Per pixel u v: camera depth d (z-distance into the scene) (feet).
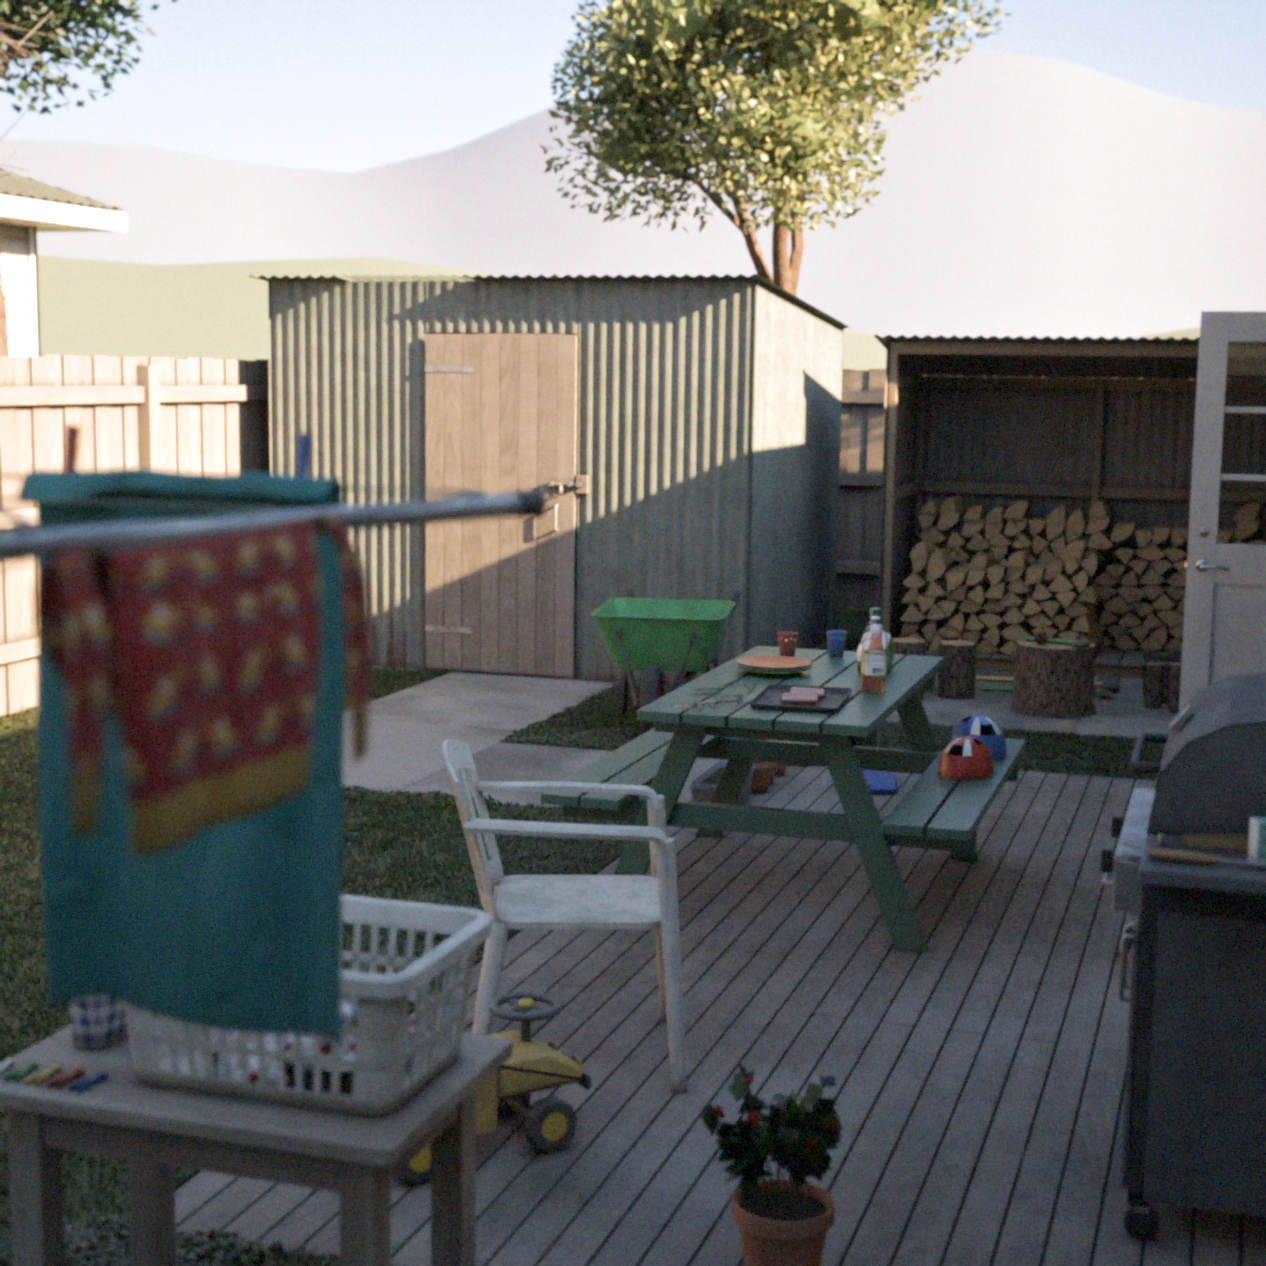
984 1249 12.697
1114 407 39.595
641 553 35.120
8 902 20.530
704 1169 13.956
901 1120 14.876
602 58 47.563
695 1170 13.892
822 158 46.781
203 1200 13.279
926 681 22.018
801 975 18.423
